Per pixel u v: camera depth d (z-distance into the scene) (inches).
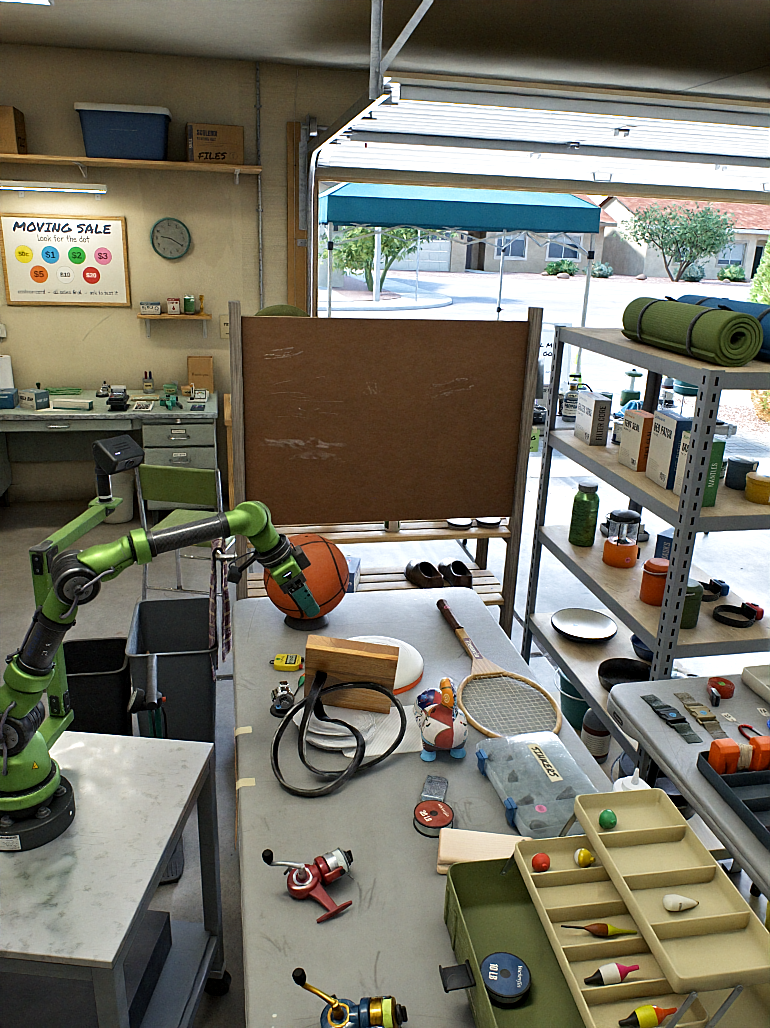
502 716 71.76
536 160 186.86
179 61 182.67
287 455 90.39
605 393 212.97
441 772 63.93
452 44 162.12
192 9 142.91
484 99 116.08
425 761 65.05
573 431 107.73
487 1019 40.55
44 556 59.36
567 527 112.14
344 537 95.40
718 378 70.85
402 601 93.65
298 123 191.35
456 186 204.75
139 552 51.81
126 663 102.10
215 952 72.33
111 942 48.13
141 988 63.52
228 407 192.30
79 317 196.93
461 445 94.20
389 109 130.57
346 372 88.53
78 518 66.04
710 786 63.36
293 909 50.38
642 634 83.96
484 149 162.48
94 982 47.56
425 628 87.40
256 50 173.96
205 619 115.04
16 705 52.93
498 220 261.95
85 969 47.35
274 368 86.80
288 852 55.04
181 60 182.68
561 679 113.61
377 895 51.71
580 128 142.75
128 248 193.88
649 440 88.68
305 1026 42.89
